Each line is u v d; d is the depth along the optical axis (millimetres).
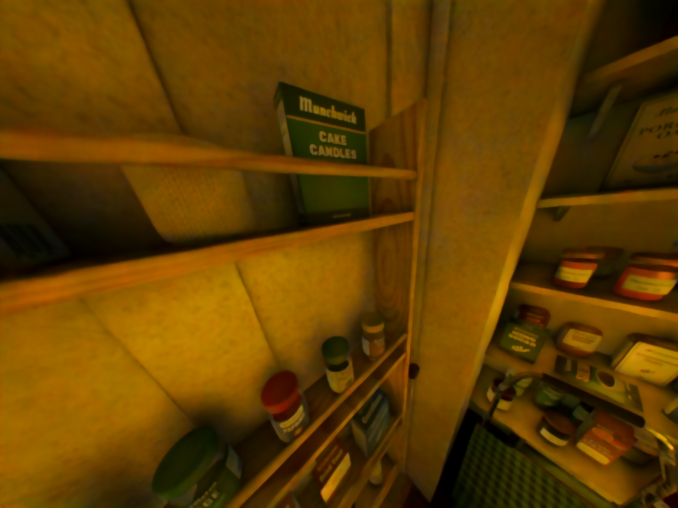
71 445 132
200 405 176
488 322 398
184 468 135
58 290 62
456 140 289
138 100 108
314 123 138
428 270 412
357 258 300
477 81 248
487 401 804
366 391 262
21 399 112
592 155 513
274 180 181
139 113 109
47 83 89
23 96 86
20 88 85
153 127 114
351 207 184
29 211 84
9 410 110
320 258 247
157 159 70
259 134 163
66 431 128
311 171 116
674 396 479
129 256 86
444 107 287
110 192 109
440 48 259
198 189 89
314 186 153
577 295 447
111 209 111
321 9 172
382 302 331
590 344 585
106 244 113
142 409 155
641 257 383
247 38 141
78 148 58
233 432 209
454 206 324
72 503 140
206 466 141
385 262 288
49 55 87
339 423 226
